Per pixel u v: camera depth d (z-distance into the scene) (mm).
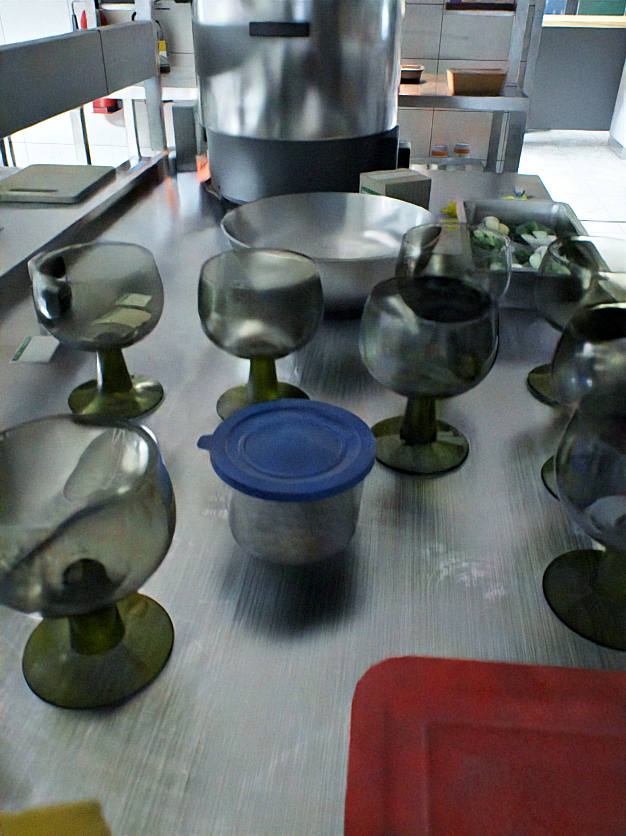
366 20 1080
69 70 1085
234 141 1188
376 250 1024
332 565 523
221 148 1219
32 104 986
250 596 497
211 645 461
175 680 438
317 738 406
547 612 487
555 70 5718
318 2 1040
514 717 319
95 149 4214
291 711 420
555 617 483
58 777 385
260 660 451
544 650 460
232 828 363
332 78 1100
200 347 821
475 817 281
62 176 1534
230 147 1200
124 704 423
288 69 1086
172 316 892
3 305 932
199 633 469
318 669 446
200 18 1123
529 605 492
